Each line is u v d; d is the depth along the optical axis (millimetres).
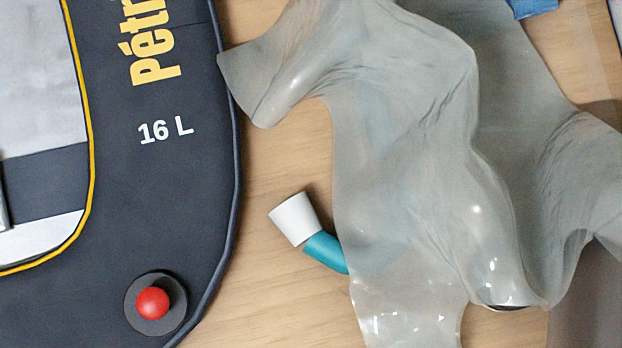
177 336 912
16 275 913
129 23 937
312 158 964
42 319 904
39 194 941
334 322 944
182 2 944
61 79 961
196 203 920
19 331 903
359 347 942
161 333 897
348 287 949
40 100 958
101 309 903
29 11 969
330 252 927
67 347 900
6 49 964
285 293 947
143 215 916
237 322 943
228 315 943
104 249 913
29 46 965
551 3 957
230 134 933
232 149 933
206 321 942
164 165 921
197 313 915
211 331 941
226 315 943
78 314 904
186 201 919
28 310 906
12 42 965
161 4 940
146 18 938
